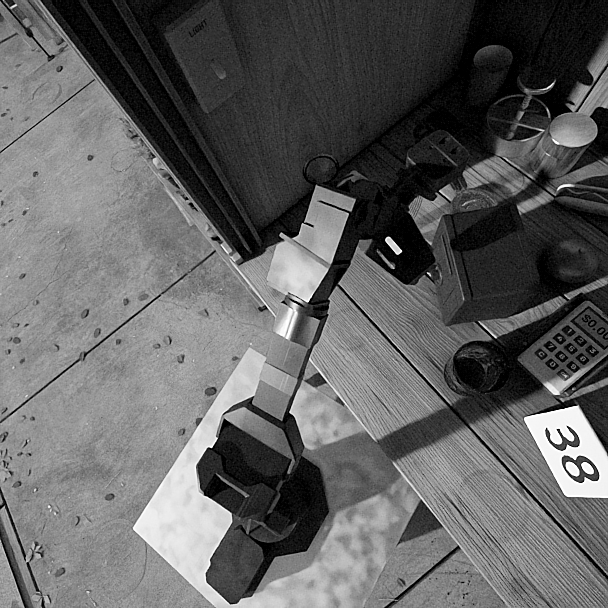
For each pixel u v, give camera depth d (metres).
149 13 0.411
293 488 0.739
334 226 0.343
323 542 0.774
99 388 1.781
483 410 0.661
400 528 0.754
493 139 0.770
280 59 0.554
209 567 0.754
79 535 1.598
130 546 1.543
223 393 0.908
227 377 1.670
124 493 1.612
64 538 1.608
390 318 0.741
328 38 0.578
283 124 0.654
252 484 0.427
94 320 1.897
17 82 2.580
